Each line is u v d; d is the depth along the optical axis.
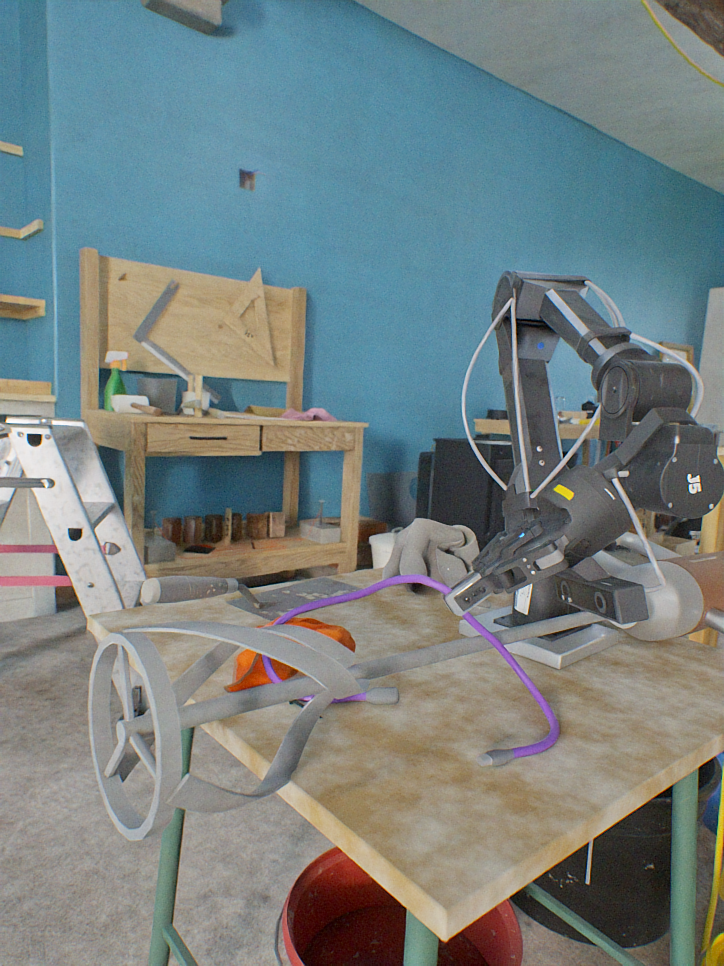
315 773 0.489
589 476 0.592
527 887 0.944
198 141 2.797
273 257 3.084
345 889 0.945
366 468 3.606
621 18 3.211
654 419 0.557
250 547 2.654
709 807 1.446
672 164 4.989
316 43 3.080
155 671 0.380
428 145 3.573
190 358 2.831
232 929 1.111
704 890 1.269
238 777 1.539
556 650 0.720
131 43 2.590
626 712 0.619
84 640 2.317
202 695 0.605
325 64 3.123
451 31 3.374
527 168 4.084
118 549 2.017
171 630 0.417
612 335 0.667
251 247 3.008
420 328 3.715
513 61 3.630
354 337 3.437
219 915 1.138
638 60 3.573
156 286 2.702
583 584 0.611
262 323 2.990
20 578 1.637
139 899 1.166
